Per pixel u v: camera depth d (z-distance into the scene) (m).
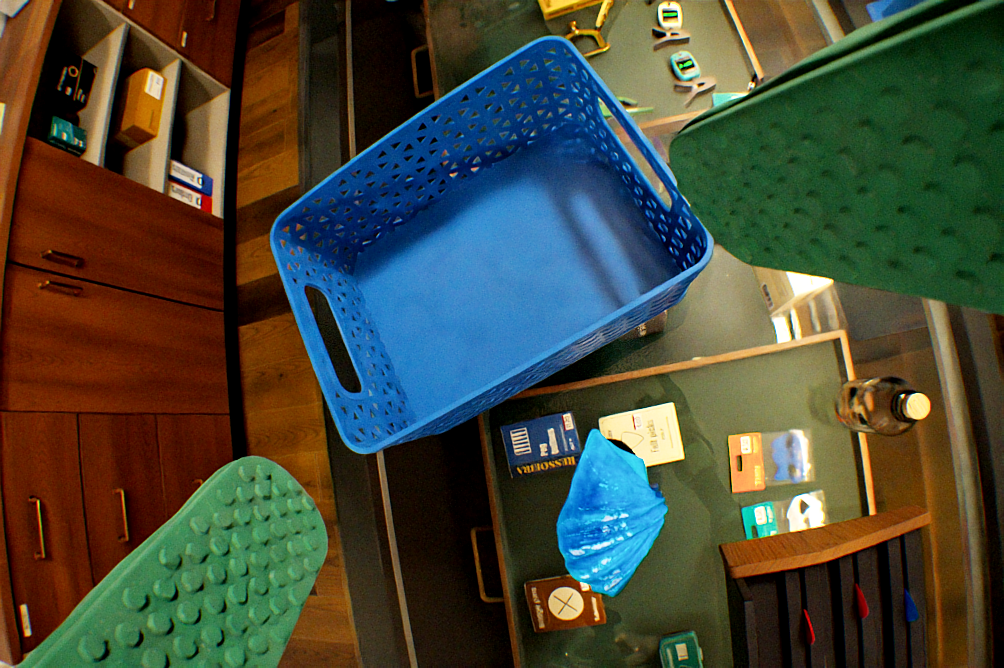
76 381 1.043
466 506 0.729
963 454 0.324
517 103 0.379
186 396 1.389
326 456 1.548
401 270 0.456
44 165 1.010
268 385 1.652
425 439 0.646
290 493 0.088
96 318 1.129
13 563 0.788
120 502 1.092
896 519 0.292
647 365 0.847
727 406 0.585
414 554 0.552
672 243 0.363
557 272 0.412
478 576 0.634
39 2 1.047
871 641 0.277
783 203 0.055
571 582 0.597
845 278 0.051
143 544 0.056
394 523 0.527
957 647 0.935
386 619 0.433
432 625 0.550
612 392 0.630
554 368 0.386
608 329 0.326
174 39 1.484
